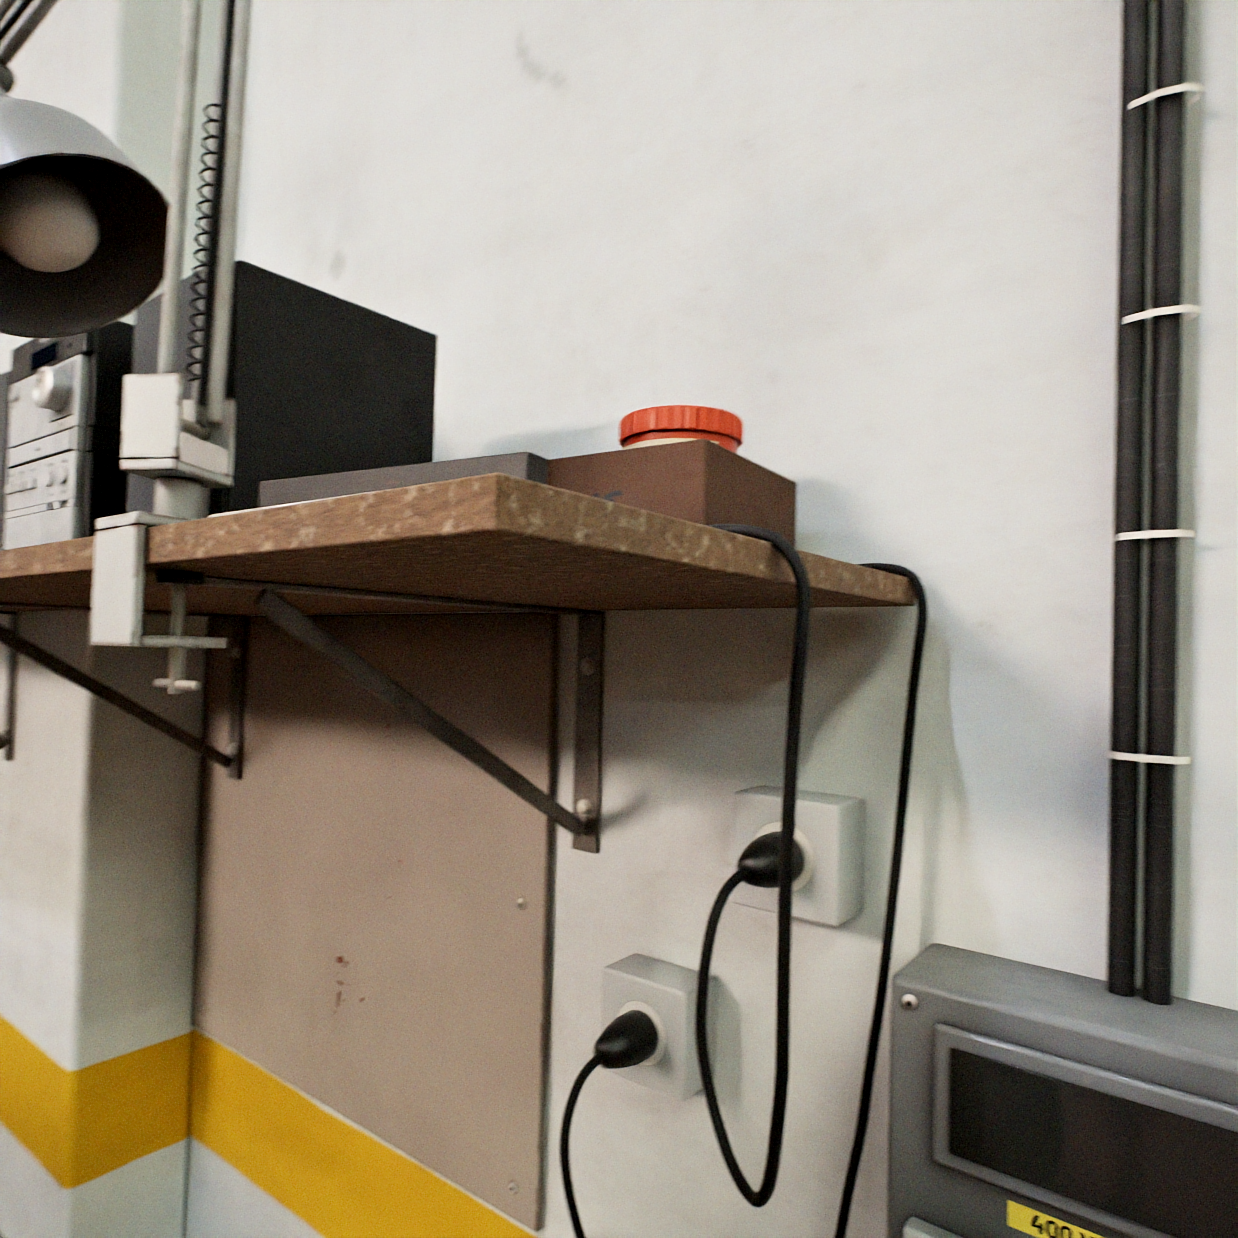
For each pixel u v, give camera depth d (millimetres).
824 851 585
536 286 845
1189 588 502
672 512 523
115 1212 1119
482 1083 833
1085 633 535
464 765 866
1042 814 546
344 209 1055
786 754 415
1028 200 566
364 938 956
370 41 1035
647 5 772
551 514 289
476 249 901
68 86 1213
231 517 370
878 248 628
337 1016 982
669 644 730
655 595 548
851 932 621
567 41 831
